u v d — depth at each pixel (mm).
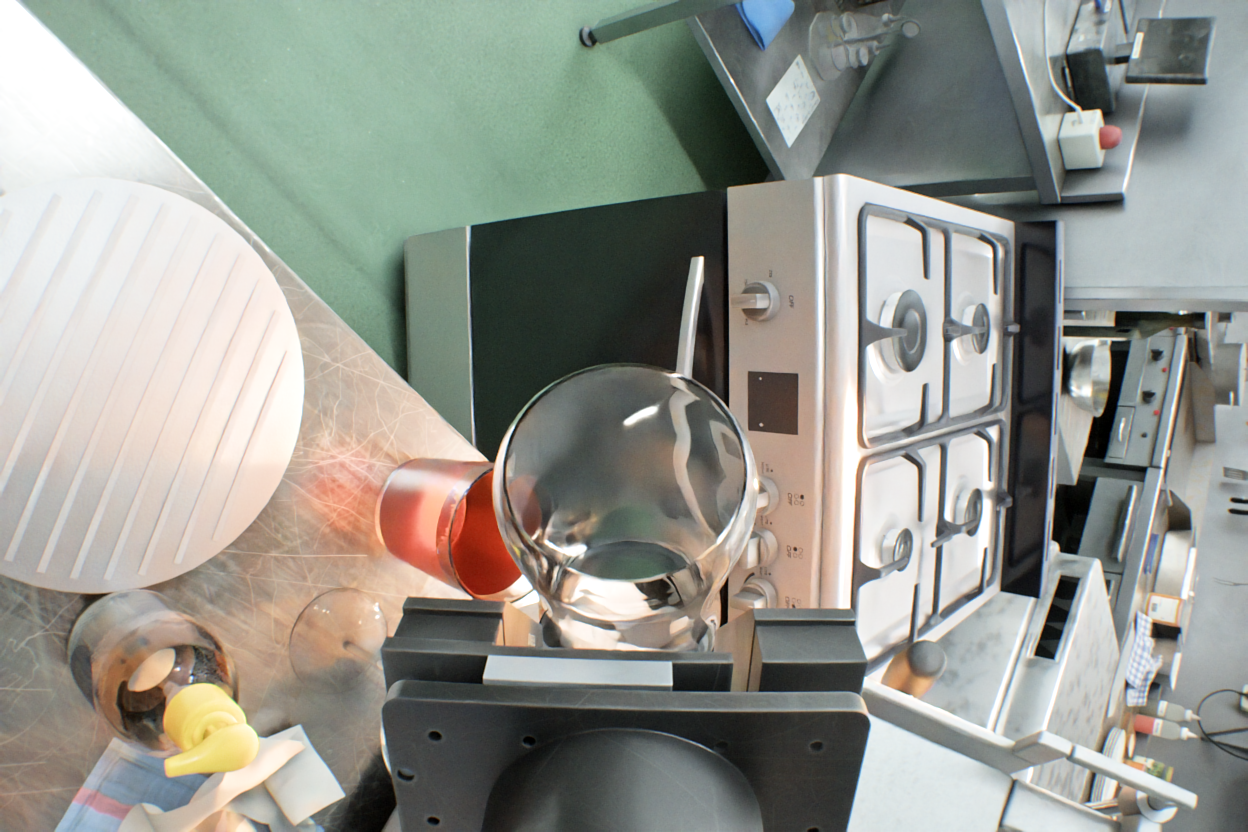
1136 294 1298
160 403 409
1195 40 1456
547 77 1718
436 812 179
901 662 505
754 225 924
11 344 354
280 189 1323
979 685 1554
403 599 547
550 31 1711
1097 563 1652
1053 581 1654
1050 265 1229
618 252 1068
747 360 951
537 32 1686
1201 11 1634
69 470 377
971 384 1212
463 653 181
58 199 363
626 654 183
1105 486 2726
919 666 491
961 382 1181
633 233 1048
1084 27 1518
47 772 388
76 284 373
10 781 375
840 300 874
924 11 2249
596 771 157
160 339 406
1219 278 1228
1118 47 1543
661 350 1037
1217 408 3367
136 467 402
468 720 168
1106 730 2340
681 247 998
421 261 1373
